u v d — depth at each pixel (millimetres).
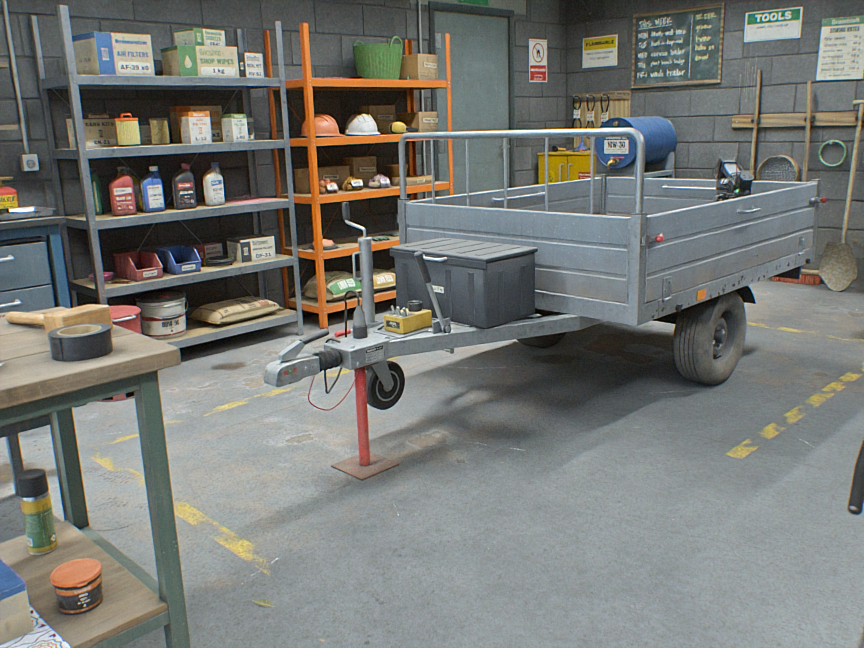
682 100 6244
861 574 2155
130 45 3922
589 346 4392
